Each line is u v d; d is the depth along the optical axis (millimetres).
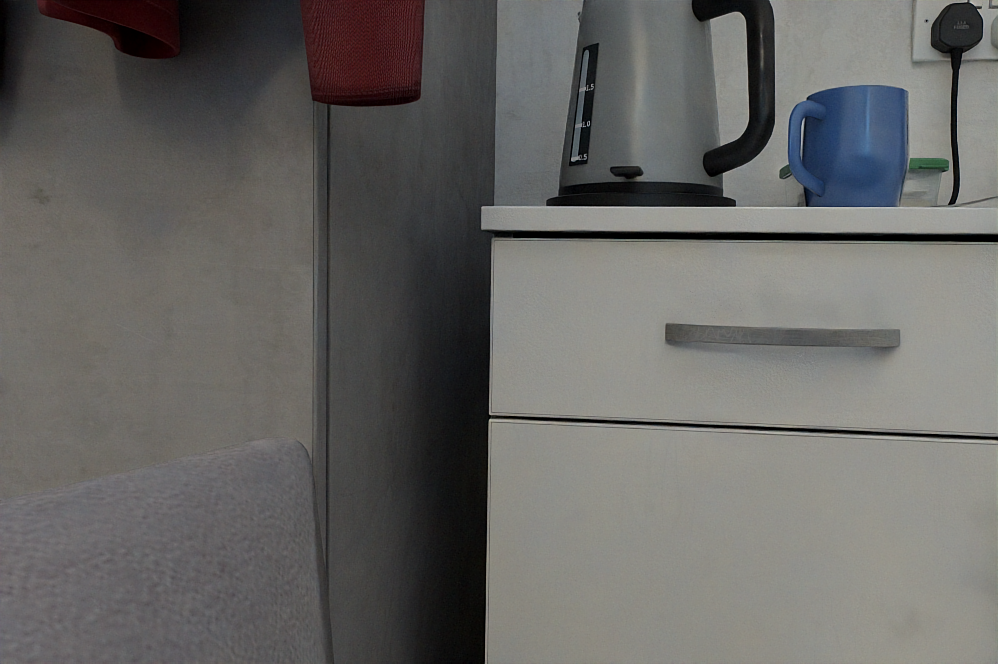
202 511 347
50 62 518
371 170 585
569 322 656
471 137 907
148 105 509
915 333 615
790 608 641
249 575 343
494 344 666
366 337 584
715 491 645
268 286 503
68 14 419
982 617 618
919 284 613
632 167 717
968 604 620
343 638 554
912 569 625
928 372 615
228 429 513
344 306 540
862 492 627
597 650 667
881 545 627
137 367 520
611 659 665
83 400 528
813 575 636
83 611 271
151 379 519
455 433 867
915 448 619
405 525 692
